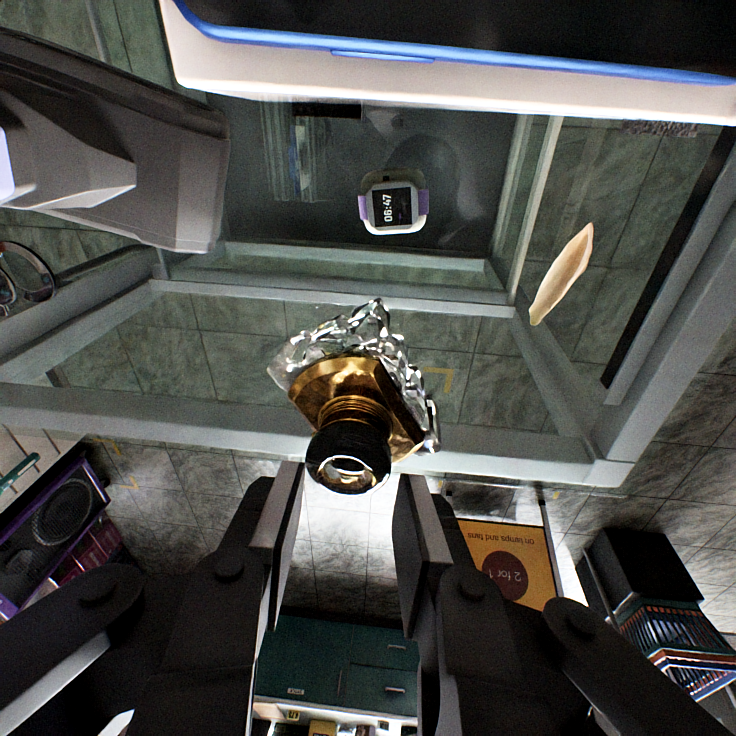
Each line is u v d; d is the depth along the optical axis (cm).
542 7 8.2
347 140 51.2
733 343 114.9
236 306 124.2
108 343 138.6
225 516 199.7
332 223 57.9
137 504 201.5
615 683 5.3
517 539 154.3
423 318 120.3
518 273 38.2
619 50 9.0
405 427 15.6
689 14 8.7
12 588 138.3
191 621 5.3
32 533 144.4
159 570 246.5
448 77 9.4
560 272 14.9
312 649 232.7
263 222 58.8
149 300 43.0
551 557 149.6
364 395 14.7
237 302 123.3
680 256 16.0
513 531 156.5
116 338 136.8
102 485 184.7
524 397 134.7
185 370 142.6
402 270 111.8
